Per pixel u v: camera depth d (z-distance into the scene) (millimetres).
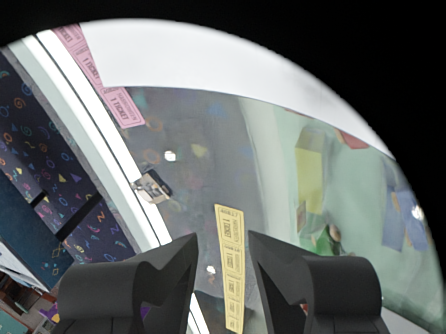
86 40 116
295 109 104
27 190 2486
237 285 341
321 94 81
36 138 1639
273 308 93
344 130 92
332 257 51
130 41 109
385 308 187
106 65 139
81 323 67
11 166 2185
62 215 2598
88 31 106
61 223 2777
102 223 2329
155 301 76
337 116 87
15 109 1387
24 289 6806
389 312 184
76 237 2888
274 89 100
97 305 65
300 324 88
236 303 378
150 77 138
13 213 1365
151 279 72
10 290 6539
